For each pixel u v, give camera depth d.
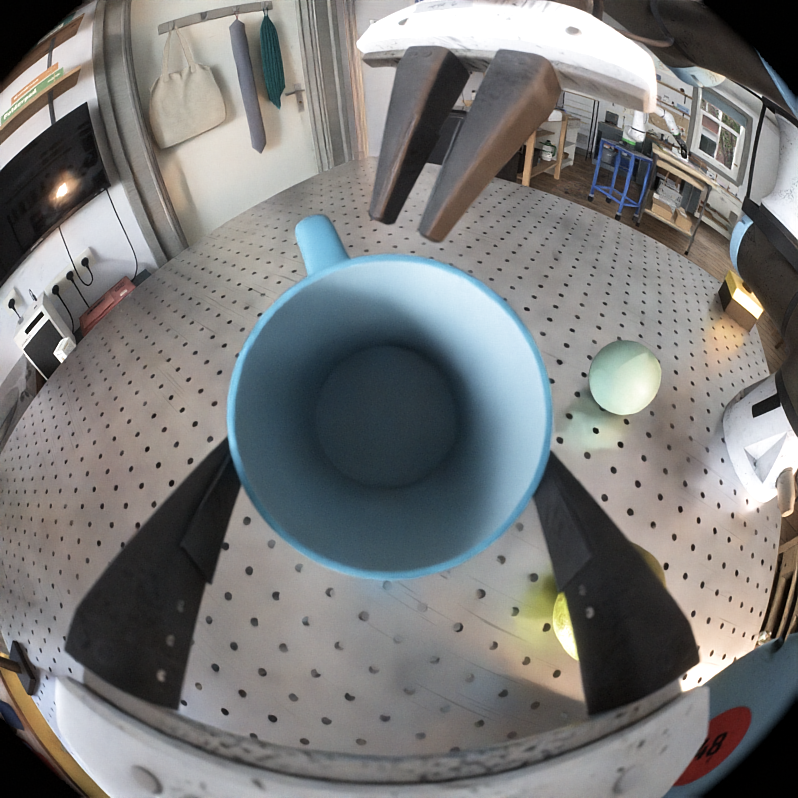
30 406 0.290
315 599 0.181
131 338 0.337
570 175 3.093
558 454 0.228
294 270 0.378
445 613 0.173
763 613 0.100
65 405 0.284
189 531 0.061
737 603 0.124
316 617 0.174
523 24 0.051
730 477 0.192
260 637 0.165
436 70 0.079
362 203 0.482
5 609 0.108
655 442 0.224
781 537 0.690
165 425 0.259
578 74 0.057
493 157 0.086
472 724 0.127
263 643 0.162
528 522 0.202
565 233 0.417
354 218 0.449
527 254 0.378
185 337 0.324
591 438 0.233
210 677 0.143
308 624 0.179
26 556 0.166
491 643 0.168
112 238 0.906
